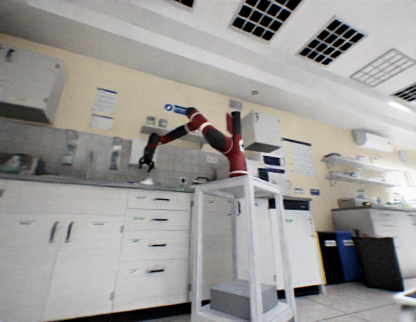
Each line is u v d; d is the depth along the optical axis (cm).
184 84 280.0
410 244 275.0
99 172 201.3
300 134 343.5
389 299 180.0
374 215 264.5
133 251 141.2
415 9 223.9
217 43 242.3
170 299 140.7
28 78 175.4
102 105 225.0
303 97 308.1
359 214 274.3
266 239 185.9
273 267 179.6
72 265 125.8
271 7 221.7
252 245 103.2
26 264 117.8
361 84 339.7
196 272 120.7
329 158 329.0
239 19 234.4
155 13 208.9
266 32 249.8
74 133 203.8
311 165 329.2
